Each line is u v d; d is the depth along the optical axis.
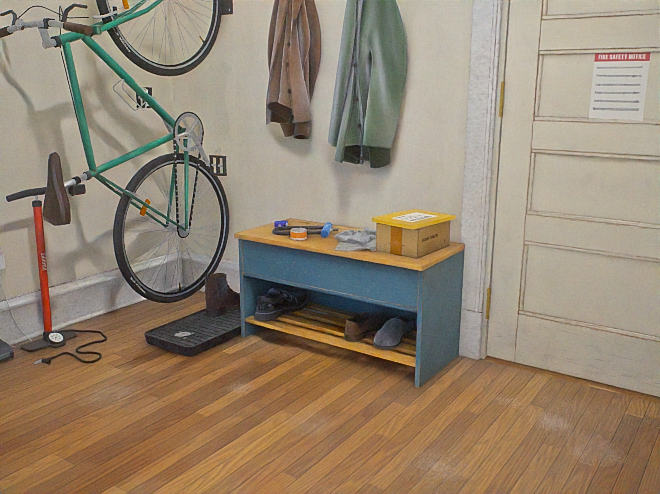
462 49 2.417
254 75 2.992
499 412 2.202
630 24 2.094
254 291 2.845
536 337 2.486
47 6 2.698
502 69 2.349
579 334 2.391
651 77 2.101
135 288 2.824
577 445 2.002
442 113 2.513
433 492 1.772
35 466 1.889
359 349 2.500
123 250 2.743
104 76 2.970
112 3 2.951
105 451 1.966
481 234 2.498
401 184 2.676
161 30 3.200
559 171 2.324
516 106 2.351
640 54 2.105
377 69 2.487
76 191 2.512
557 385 2.398
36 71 2.698
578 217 2.310
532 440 2.030
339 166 2.830
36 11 2.662
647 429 2.095
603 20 2.136
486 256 2.525
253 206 3.158
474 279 2.556
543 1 2.231
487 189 2.451
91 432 2.072
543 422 2.137
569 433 2.071
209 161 3.263
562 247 2.364
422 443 2.012
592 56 2.187
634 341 2.286
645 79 2.111
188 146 2.905
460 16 2.396
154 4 2.638
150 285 3.357
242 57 3.010
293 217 3.032
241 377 2.459
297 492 1.771
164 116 2.822
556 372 2.487
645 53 2.096
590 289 2.347
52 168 2.417
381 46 2.514
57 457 1.934
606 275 2.305
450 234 2.597
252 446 1.994
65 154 2.862
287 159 2.983
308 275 2.566
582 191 2.293
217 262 3.223
